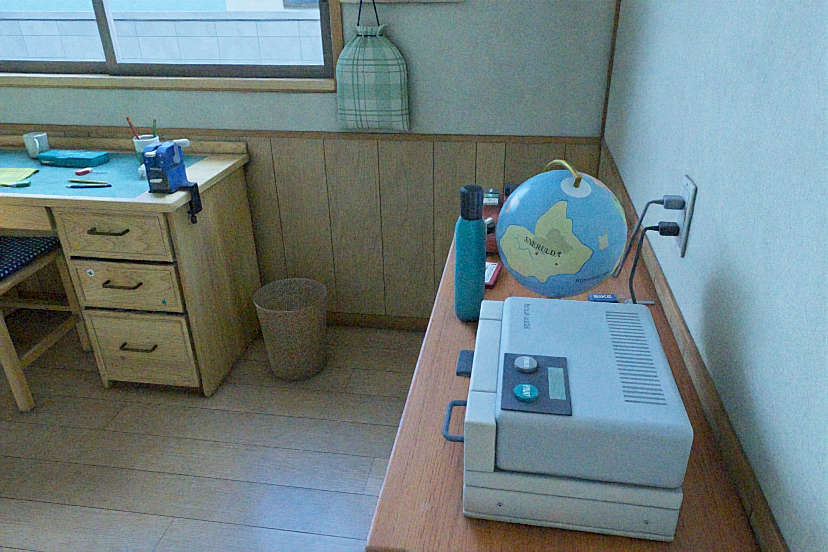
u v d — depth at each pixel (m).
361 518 1.711
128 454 1.961
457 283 1.085
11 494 1.822
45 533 1.692
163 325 2.080
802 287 0.613
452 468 0.781
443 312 1.141
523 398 0.645
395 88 2.080
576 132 2.134
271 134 2.313
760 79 0.754
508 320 0.806
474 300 1.086
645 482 0.641
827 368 0.558
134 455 1.956
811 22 0.631
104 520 1.726
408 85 2.157
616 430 0.619
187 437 2.026
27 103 2.431
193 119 2.345
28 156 2.358
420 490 0.749
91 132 2.435
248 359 2.430
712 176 0.913
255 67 2.252
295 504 1.761
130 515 1.740
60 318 2.754
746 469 0.713
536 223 0.919
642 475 0.637
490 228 1.373
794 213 0.640
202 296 2.115
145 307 2.059
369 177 2.328
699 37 1.028
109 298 2.066
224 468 1.895
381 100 2.101
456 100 2.152
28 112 2.447
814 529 0.567
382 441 1.989
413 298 2.530
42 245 2.234
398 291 2.527
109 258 2.196
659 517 0.658
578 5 1.961
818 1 0.620
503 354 0.737
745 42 0.813
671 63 1.211
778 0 0.717
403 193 2.334
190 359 2.127
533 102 2.113
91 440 2.024
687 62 1.093
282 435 2.025
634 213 1.460
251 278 2.502
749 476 0.703
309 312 2.170
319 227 2.456
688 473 0.768
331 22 2.098
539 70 2.065
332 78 2.223
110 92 2.353
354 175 2.334
